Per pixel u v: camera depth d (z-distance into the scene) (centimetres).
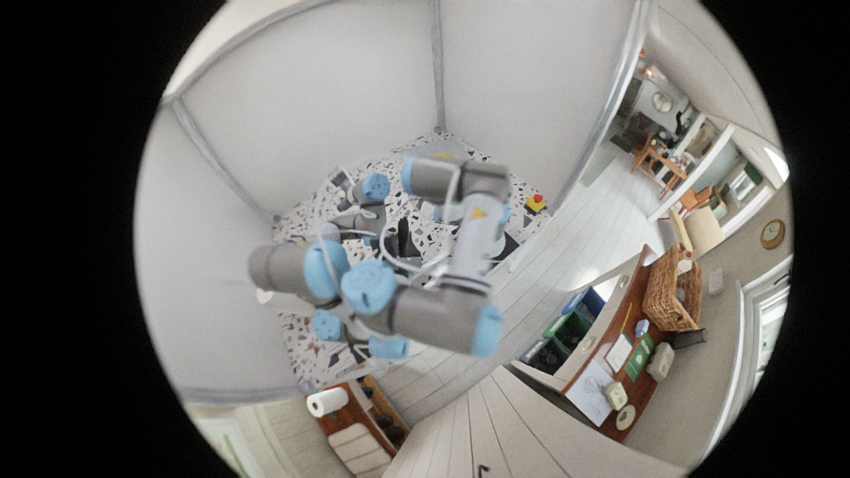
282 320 46.6
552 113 53.3
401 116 92.1
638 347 42.7
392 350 19.6
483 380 99.1
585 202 198.7
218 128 22.8
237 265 35.5
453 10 44.8
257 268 14.3
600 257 157.2
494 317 16.9
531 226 71.9
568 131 52.9
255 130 39.7
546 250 162.8
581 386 39.4
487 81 65.2
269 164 55.0
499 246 58.4
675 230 140.9
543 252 161.7
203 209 22.0
